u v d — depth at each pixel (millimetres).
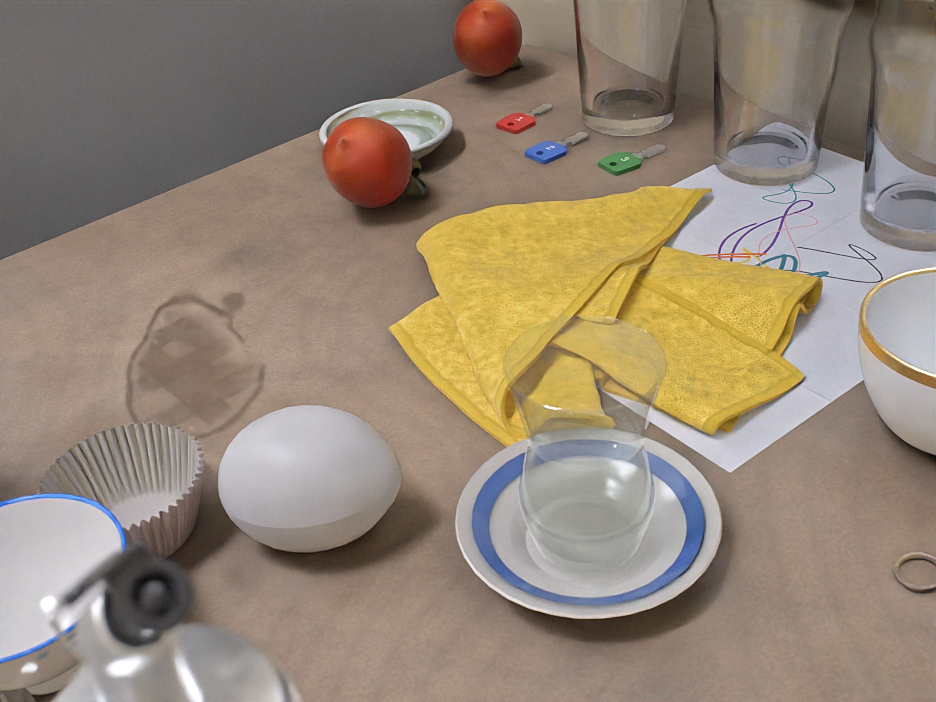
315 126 942
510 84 886
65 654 393
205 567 478
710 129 792
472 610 448
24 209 798
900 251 641
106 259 705
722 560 459
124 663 130
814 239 659
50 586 450
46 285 684
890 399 476
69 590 130
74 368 608
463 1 997
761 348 563
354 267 674
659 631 432
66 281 686
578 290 593
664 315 590
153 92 829
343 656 434
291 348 608
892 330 523
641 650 425
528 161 772
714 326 579
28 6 742
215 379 589
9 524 446
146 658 130
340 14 913
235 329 628
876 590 440
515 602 449
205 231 725
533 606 423
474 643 434
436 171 771
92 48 783
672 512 469
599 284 596
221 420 561
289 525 446
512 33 845
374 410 558
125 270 692
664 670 417
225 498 458
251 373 592
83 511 443
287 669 431
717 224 682
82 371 606
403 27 963
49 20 755
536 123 823
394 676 424
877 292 505
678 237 673
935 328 527
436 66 1007
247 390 580
